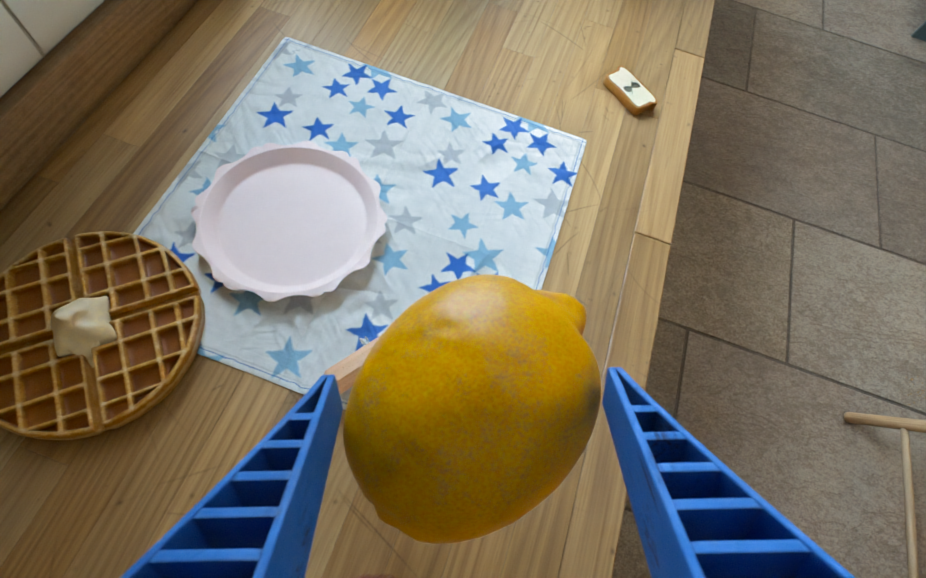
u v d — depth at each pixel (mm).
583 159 557
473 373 134
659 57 644
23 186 469
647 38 657
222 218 474
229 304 441
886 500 1352
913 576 1127
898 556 1293
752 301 1574
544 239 505
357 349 434
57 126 479
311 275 459
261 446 127
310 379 421
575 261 499
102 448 382
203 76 548
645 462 119
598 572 383
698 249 1636
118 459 380
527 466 136
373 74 576
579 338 152
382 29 610
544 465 140
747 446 1373
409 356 143
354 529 378
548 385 137
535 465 137
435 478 134
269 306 444
